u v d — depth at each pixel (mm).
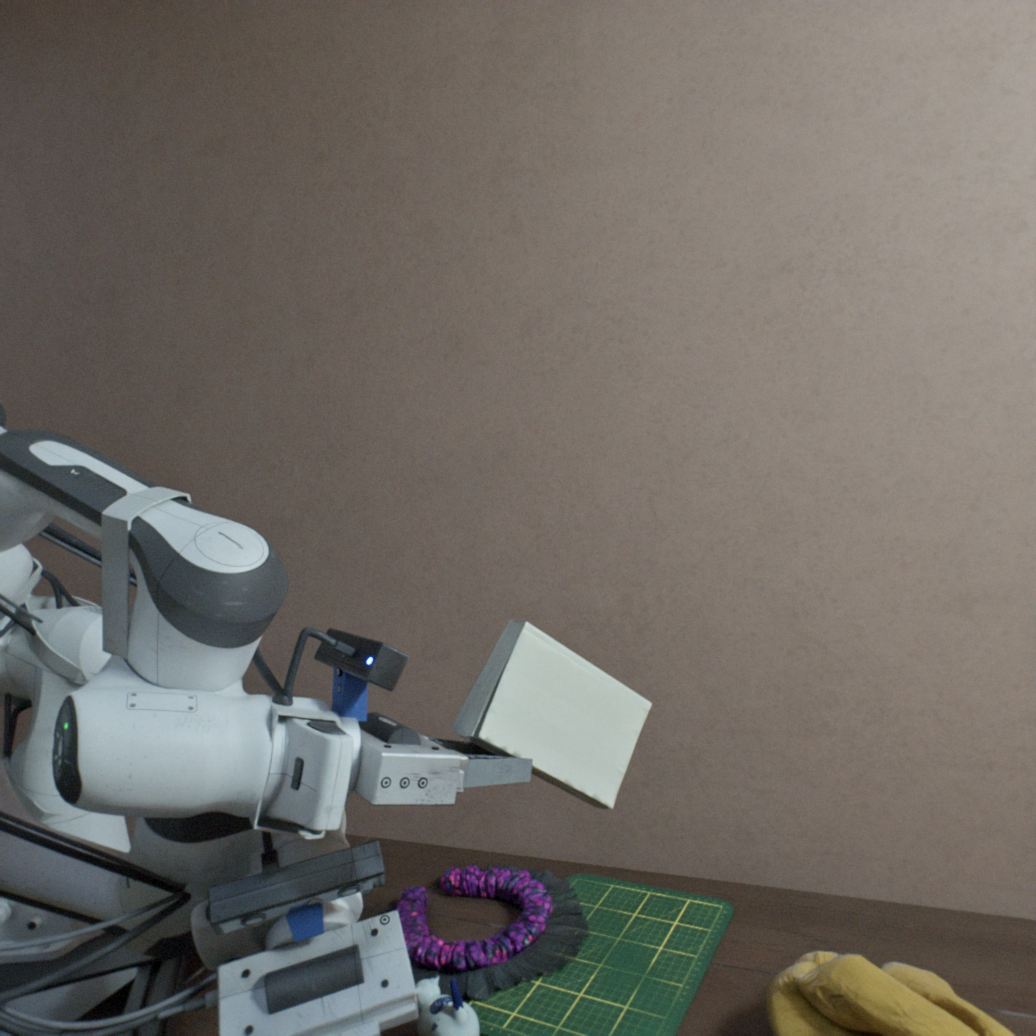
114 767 494
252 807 548
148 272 1321
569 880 1004
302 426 1212
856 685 904
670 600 988
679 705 996
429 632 1147
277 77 1171
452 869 1019
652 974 802
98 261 1370
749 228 907
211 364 1280
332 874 568
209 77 1226
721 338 932
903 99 830
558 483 1039
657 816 1023
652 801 1024
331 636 660
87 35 1330
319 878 565
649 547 994
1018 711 837
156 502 564
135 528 546
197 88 1239
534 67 1000
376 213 1120
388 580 1170
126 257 1340
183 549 536
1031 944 790
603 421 1004
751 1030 714
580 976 811
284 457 1233
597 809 1058
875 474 875
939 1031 570
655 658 1004
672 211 943
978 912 871
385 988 571
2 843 650
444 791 588
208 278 1266
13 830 584
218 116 1226
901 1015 587
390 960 589
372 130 1110
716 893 943
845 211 863
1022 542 821
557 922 906
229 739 537
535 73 1000
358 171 1126
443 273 1083
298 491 1227
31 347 1467
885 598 882
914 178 832
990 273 811
